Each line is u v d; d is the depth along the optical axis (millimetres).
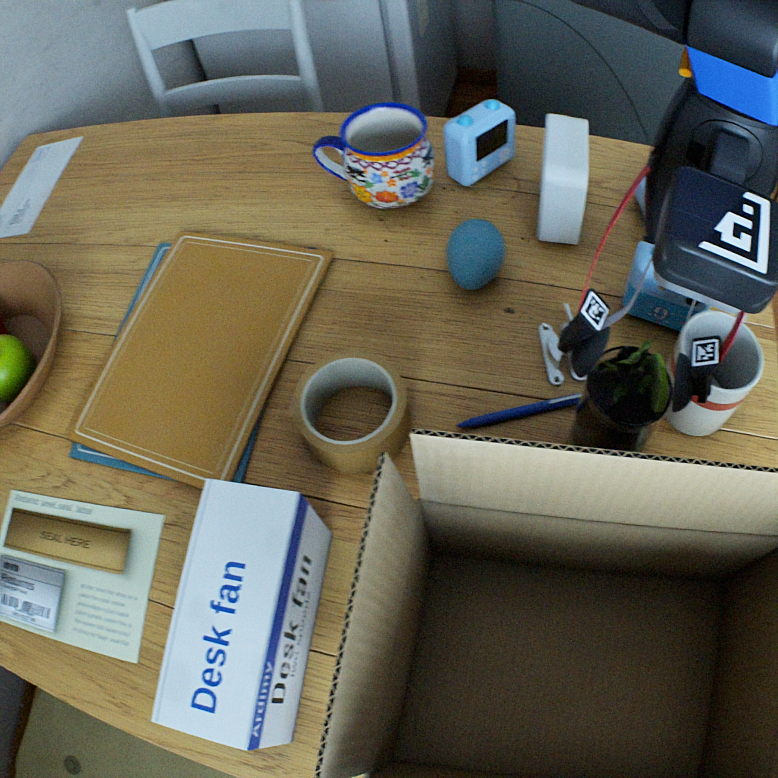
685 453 537
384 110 658
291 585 443
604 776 417
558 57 1141
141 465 593
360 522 551
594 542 421
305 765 458
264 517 441
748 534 360
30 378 643
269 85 1041
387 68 1375
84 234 776
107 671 510
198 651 402
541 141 739
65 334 698
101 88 1138
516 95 1276
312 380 565
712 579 475
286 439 596
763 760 299
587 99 1220
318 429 596
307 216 723
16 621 539
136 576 550
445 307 640
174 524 571
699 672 443
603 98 1203
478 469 343
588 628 478
